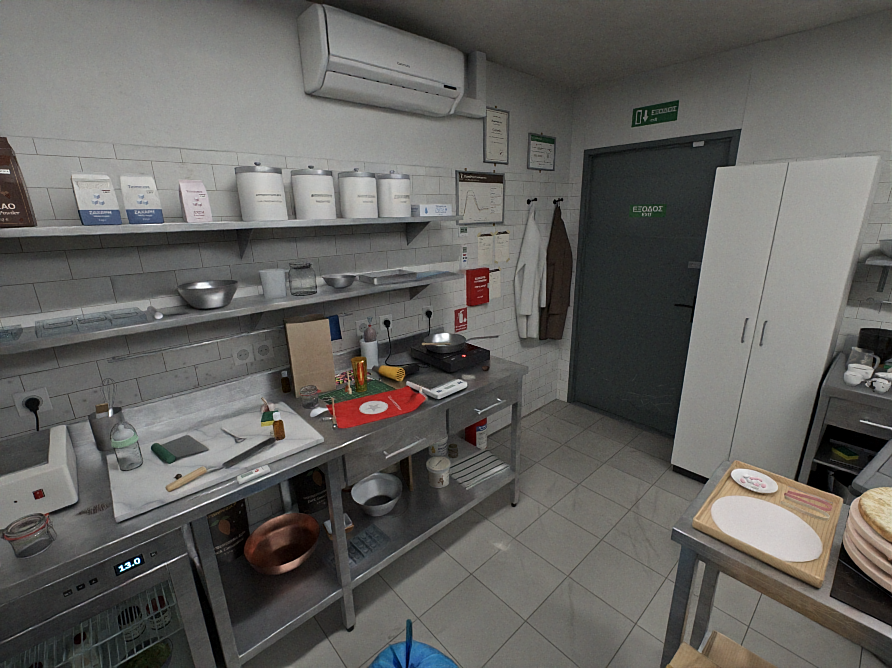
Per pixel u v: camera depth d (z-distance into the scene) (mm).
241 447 1428
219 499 1216
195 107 1553
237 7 1580
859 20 1996
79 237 1407
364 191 1854
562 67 2619
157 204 1400
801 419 2129
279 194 1618
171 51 1474
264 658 1635
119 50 1382
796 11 1925
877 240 2105
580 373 3644
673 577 1957
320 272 2021
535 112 2852
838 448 2029
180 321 1433
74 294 1427
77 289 1430
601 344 3430
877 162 1763
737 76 2380
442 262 2547
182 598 1222
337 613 1814
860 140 2076
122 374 1564
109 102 1391
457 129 2420
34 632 999
